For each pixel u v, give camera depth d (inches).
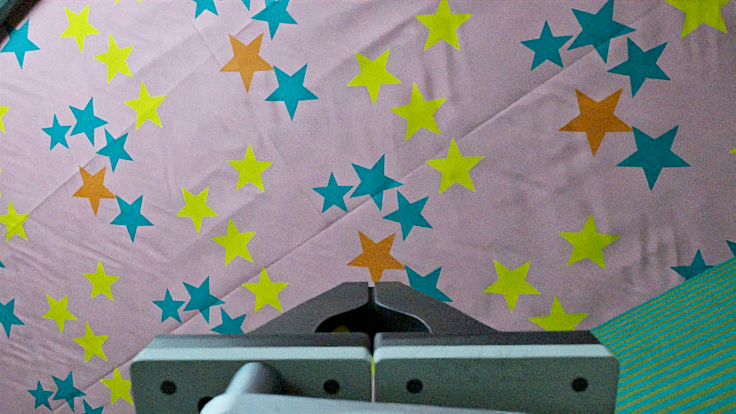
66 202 33.77
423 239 28.23
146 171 31.93
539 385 3.44
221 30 29.38
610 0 24.34
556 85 25.46
